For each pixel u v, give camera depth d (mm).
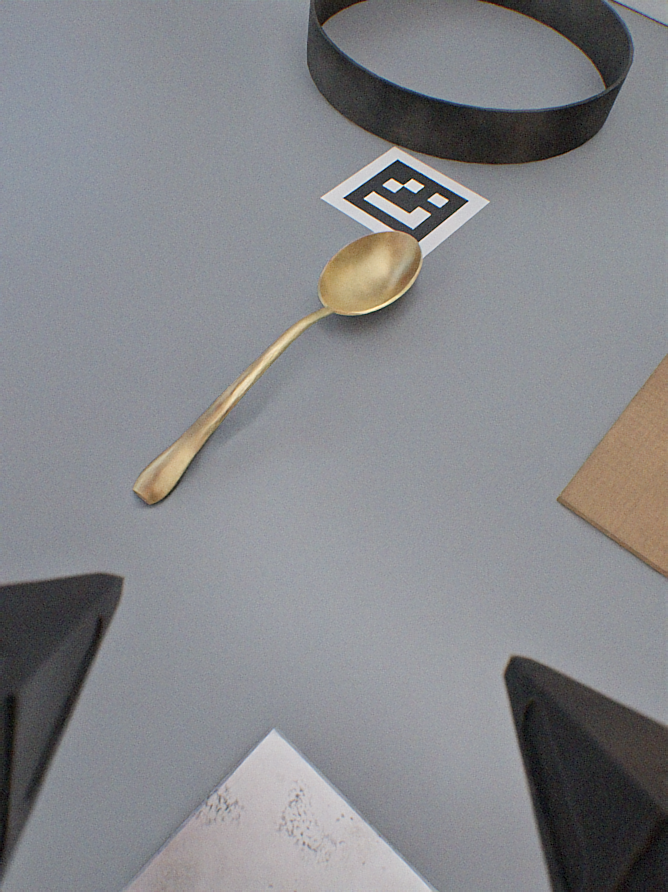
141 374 386
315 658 311
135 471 353
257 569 331
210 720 293
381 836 266
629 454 382
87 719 288
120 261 431
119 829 268
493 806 285
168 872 253
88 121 504
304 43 588
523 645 323
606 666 321
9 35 554
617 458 380
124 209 457
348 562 337
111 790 275
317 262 447
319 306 426
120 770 279
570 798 96
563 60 612
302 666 308
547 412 398
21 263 423
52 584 106
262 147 506
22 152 479
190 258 438
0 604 93
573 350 426
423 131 505
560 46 625
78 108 511
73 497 342
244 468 360
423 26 622
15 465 349
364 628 320
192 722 291
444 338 422
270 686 302
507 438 386
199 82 543
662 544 354
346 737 294
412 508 356
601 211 502
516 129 498
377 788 284
